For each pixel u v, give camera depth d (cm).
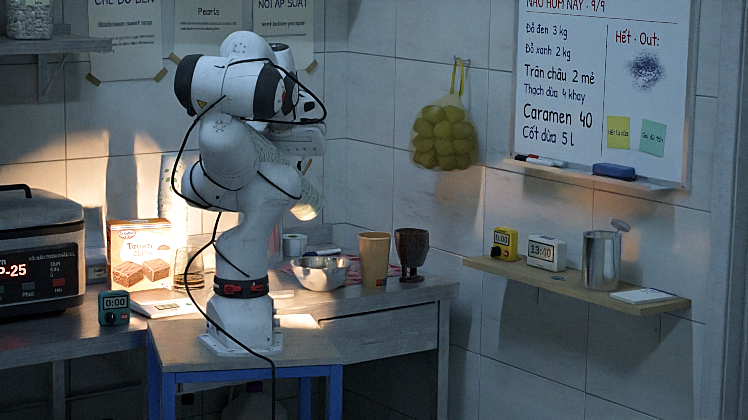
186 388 361.7
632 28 354.7
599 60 364.4
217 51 425.1
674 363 355.1
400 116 432.1
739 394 345.8
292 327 347.4
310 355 324.8
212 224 432.8
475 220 409.3
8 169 395.3
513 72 389.1
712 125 339.4
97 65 404.9
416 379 437.0
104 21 404.2
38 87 395.0
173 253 395.9
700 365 348.6
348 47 449.7
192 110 305.2
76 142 405.0
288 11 436.5
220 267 331.6
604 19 361.8
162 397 317.2
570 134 374.7
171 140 421.3
